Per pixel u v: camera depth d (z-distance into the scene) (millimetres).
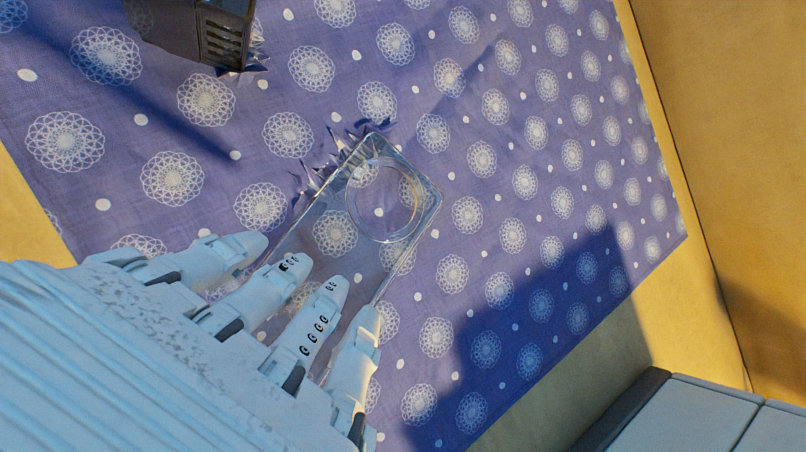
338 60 261
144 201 206
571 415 348
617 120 401
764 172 391
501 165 324
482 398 302
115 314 59
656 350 413
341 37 263
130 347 57
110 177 200
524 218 333
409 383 273
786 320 435
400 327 272
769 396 489
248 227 229
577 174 368
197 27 186
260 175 233
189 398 56
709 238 463
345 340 131
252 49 234
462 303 298
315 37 255
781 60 345
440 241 292
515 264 325
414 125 286
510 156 329
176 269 97
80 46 196
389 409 265
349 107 263
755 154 391
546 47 357
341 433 88
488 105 321
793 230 393
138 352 57
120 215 201
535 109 346
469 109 311
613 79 401
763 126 376
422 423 276
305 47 251
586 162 374
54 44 191
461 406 293
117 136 202
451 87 303
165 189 211
